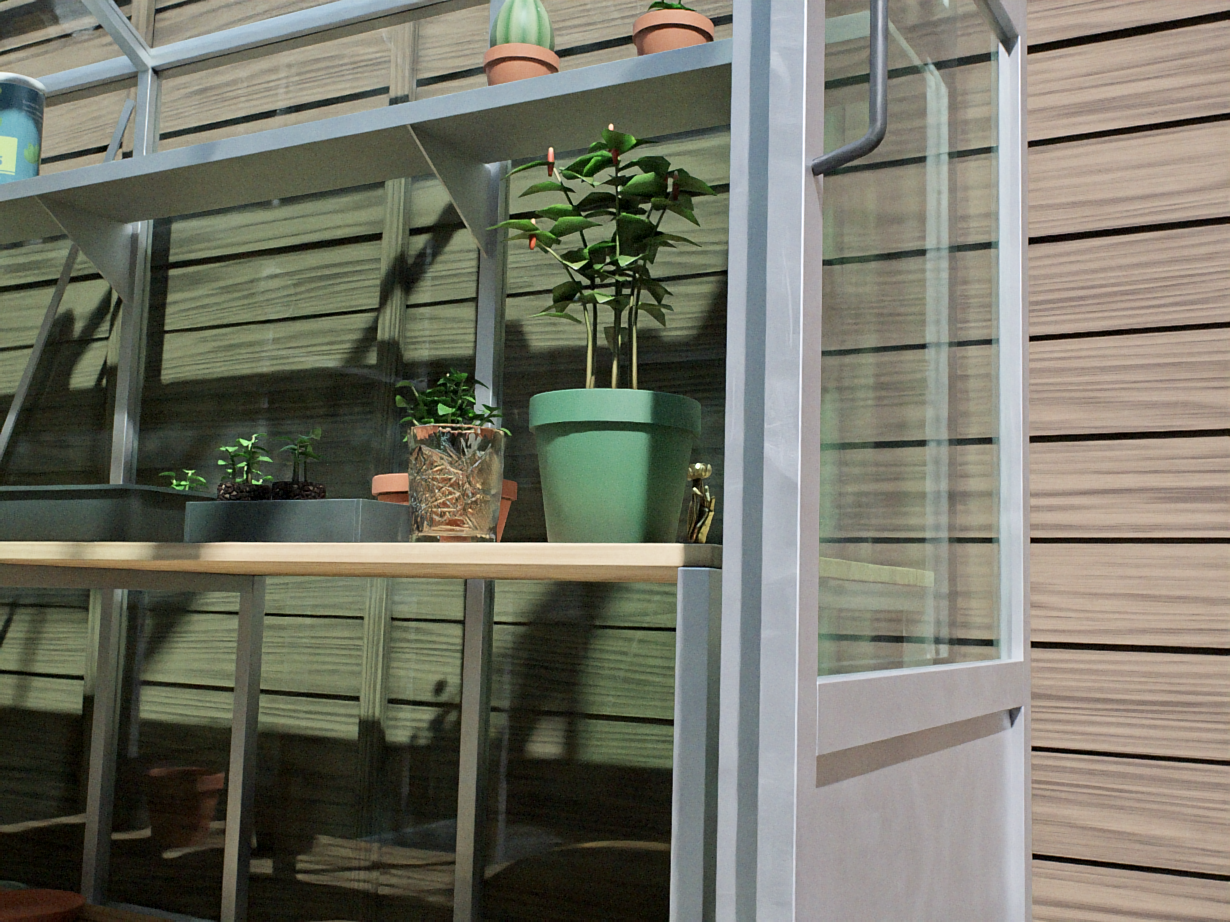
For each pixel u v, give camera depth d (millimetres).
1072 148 1464
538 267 1791
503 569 1063
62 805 2124
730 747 734
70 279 2263
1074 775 1390
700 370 1657
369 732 1817
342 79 2001
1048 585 1423
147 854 2024
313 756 1885
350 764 1851
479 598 1615
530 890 1694
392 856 1800
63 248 2274
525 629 1740
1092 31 1462
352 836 1837
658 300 1134
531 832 1701
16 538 1266
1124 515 1392
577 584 1708
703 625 860
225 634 1996
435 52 1919
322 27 1858
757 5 777
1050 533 1425
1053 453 1437
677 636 868
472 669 1609
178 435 2090
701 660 858
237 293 2062
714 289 1659
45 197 1857
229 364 2052
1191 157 1401
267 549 1056
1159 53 1429
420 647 1817
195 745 1998
